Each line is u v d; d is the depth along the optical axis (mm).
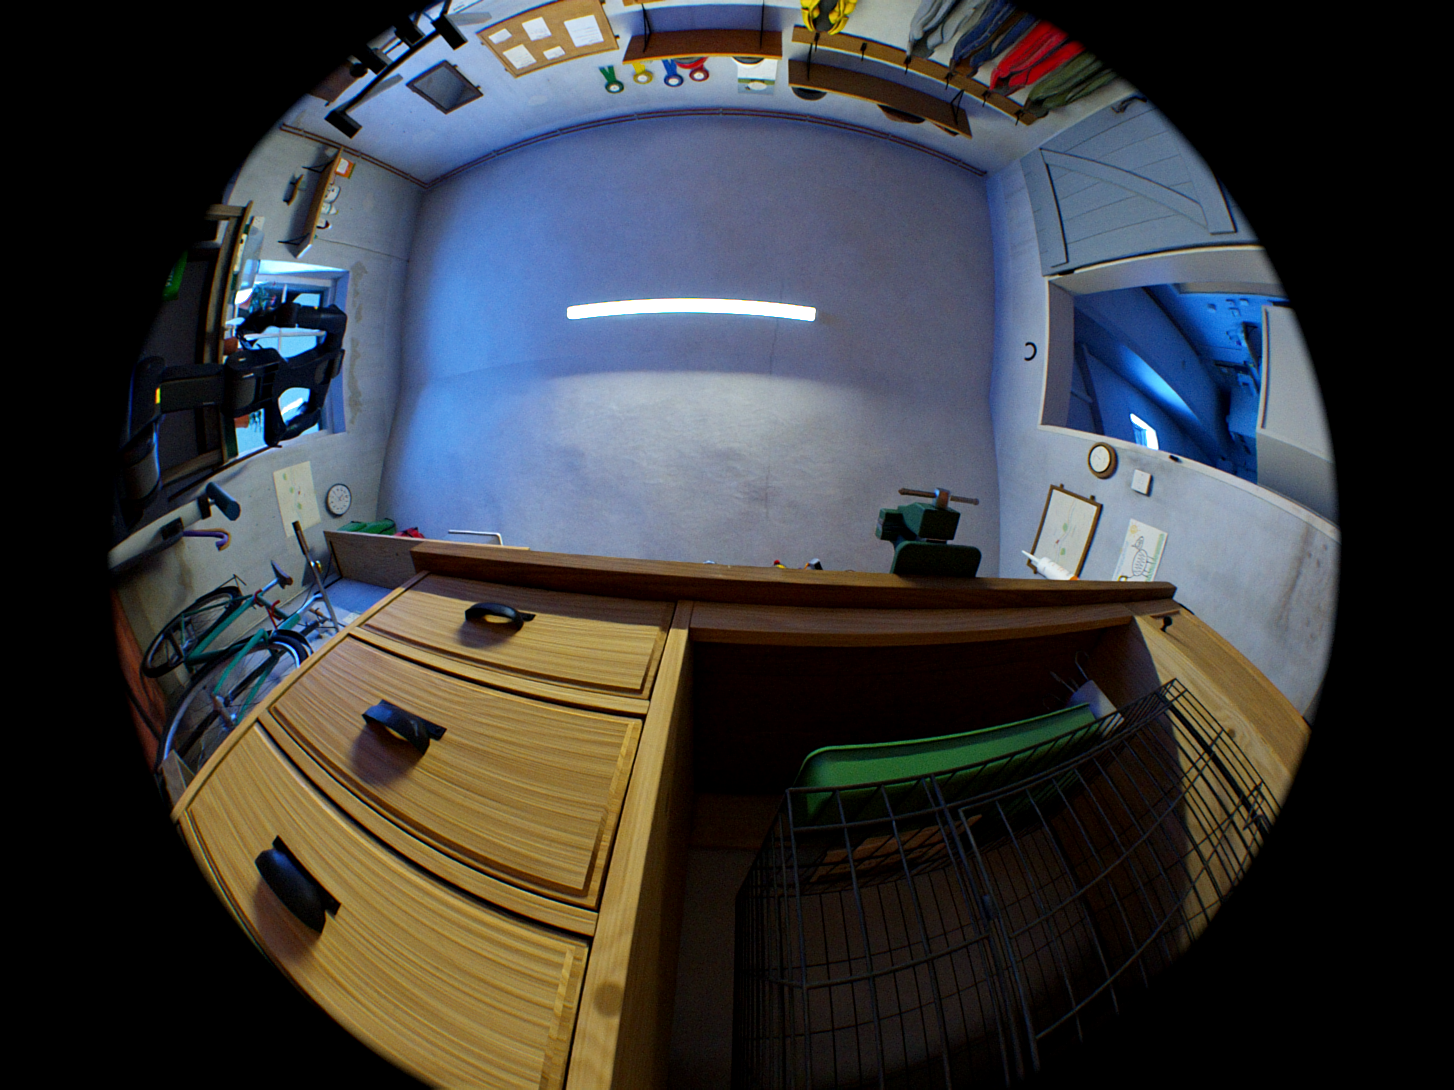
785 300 1620
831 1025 166
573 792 188
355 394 1338
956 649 478
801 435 1738
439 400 1758
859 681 503
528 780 188
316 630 808
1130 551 777
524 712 247
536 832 153
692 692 492
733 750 581
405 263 1312
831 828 184
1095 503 973
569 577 441
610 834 166
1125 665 384
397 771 152
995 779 243
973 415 1744
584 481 1732
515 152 1061
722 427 1740
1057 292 985
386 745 168
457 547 464
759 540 1720
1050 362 1169
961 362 1675
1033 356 1262
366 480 1601
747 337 1719
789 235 1447
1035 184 636
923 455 1734
